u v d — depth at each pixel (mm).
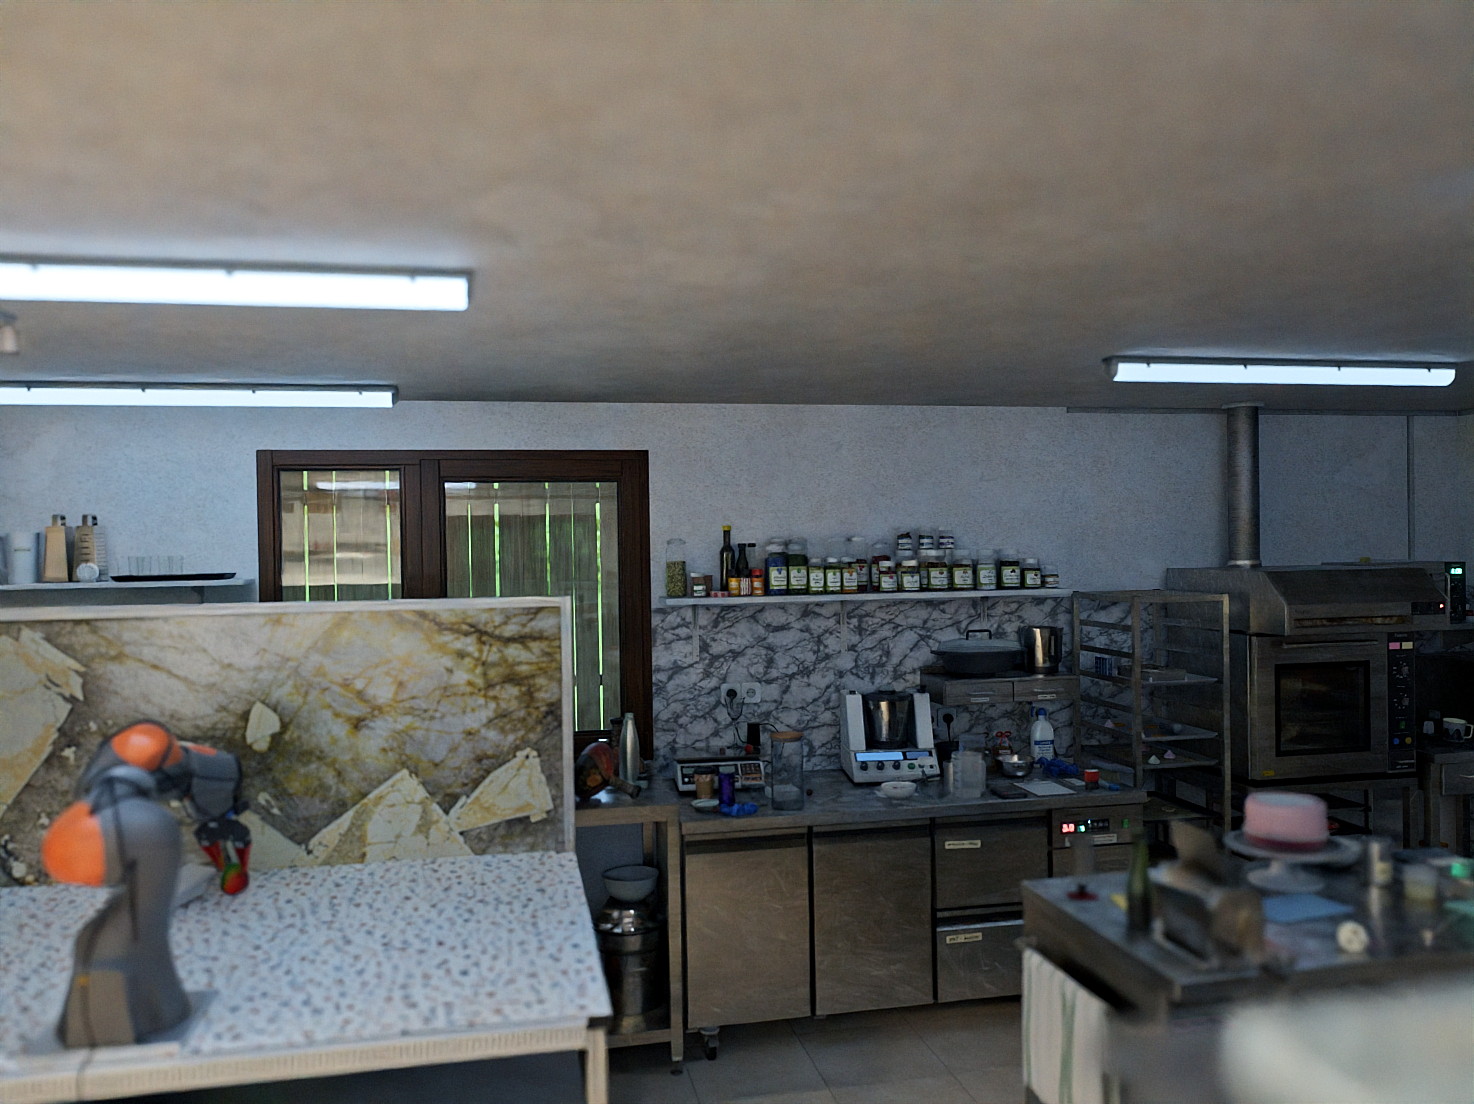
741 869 3849
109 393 3704
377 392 3879
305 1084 3279
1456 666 4833
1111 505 4912
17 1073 2124
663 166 1685
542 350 3252
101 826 2226
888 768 4341
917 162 1685
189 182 1723
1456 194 1888
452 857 3545
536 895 3147
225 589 4183
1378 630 4241
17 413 4038
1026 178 1768
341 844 3479
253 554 4202
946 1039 4037
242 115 1462
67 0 1151
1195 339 3243
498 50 1282
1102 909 2641
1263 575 4276
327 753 3469
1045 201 1891
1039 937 2784
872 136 1574
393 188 1768
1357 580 4312
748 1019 3858
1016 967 4057
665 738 4519
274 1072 2192
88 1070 2132
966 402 4647
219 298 2207
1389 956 2320
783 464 4612
